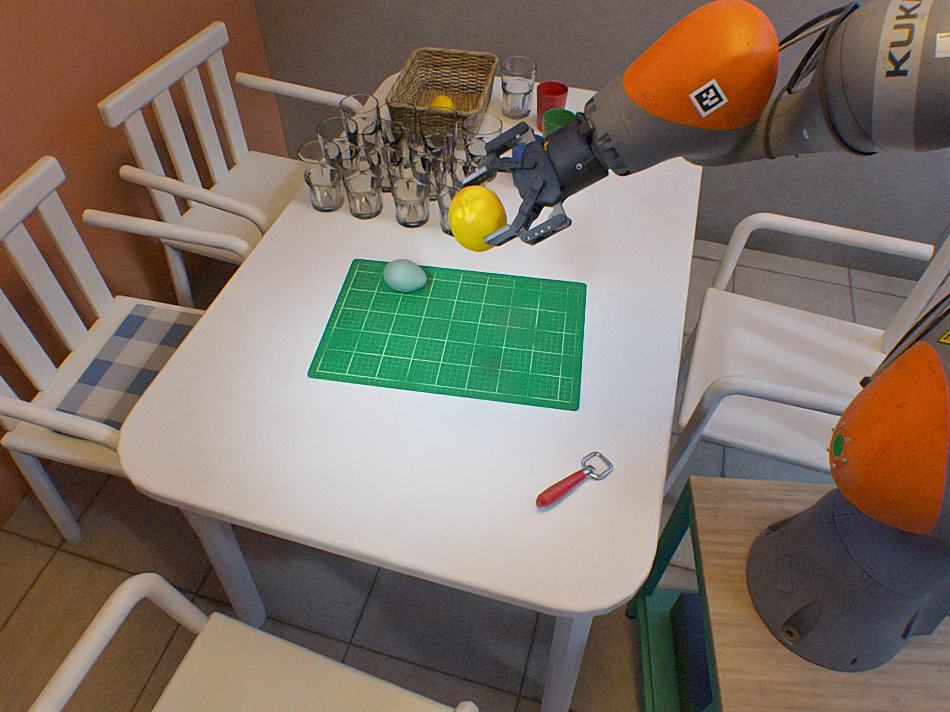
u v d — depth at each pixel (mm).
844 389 1481
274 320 1203
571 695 1323
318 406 1081
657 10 1940
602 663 1514
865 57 567
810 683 920
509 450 1029
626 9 1962
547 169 789
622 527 947
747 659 942
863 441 705
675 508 1211
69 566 1649
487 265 1302
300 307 1225
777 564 957
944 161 2016
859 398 736
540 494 951
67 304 1483
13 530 1709
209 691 1070
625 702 1460
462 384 1108
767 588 967
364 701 1064
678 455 1483
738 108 674
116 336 1515
